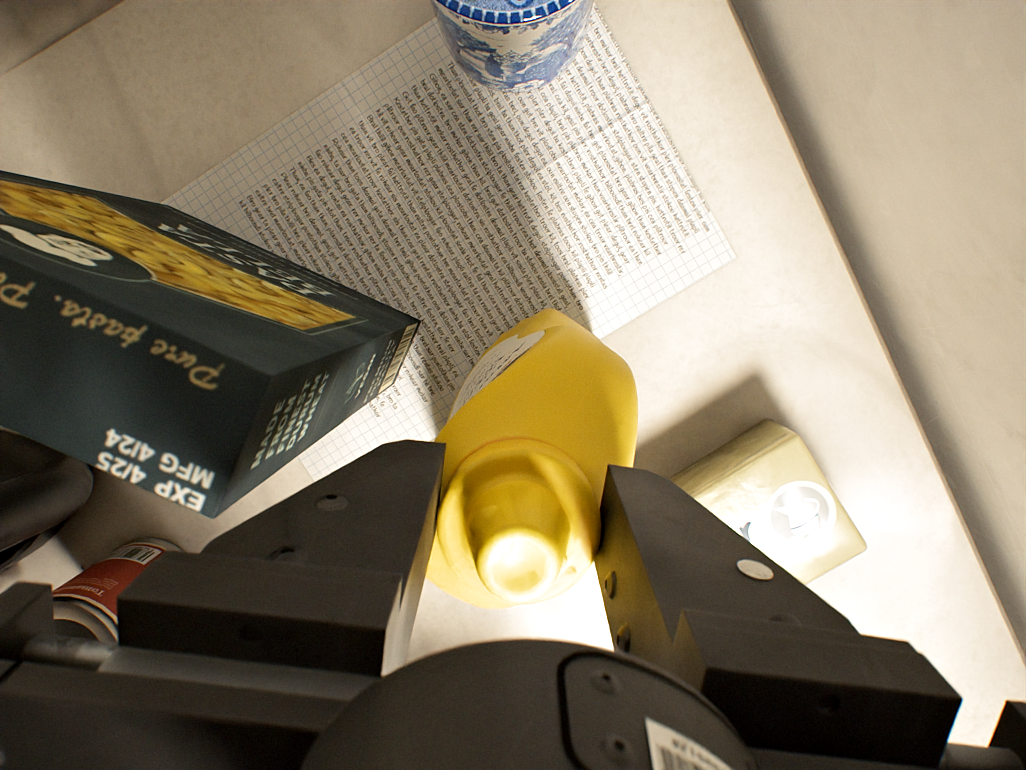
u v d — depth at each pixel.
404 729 0.062
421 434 0.334
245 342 0.151
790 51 0.292
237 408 0.138
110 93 0.315
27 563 0.352
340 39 0.308
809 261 0.315
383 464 0.149
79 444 0.141
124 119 0.316
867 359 0.321
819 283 0.316
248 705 0.076
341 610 0.086
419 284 0.323
